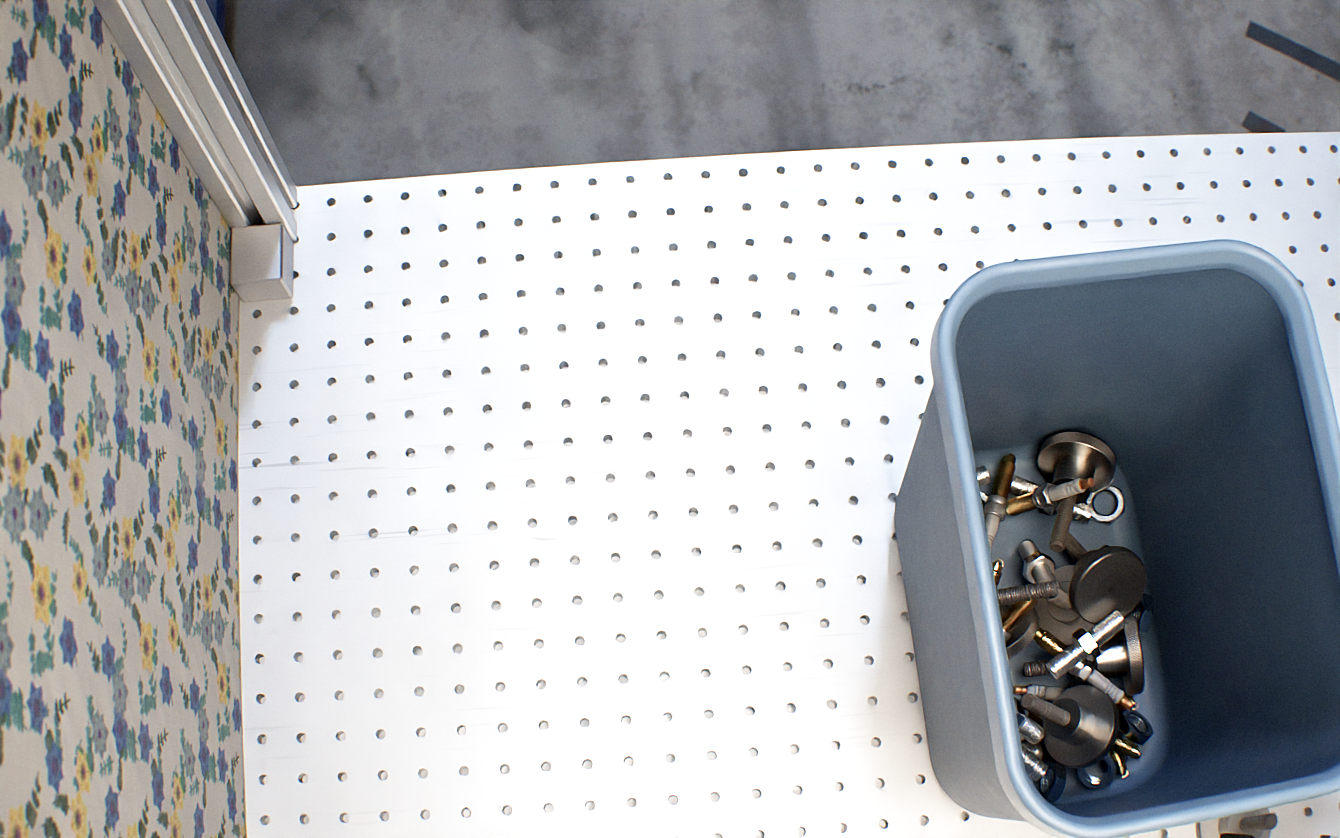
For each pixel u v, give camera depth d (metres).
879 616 1.009
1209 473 0.886
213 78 0.857
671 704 0.994
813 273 1.072
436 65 2.004
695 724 0.990
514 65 2.004
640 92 1.994
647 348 1.057
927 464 0.845
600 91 1.994
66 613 0.684
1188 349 0.862
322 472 1.033
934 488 0.831
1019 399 0.936
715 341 1.058
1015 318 0.812
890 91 1.997
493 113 1.985
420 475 1.033
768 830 0.972
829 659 1.003
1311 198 1.091
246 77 2.000
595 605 1.010
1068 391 0.934
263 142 0.986
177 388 0.898
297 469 1.033
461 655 1.001
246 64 2.005
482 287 1.068
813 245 1.077
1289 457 0.780
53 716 0.654
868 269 1.077
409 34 2.016
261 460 1.035
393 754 0.983
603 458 1.036
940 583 0.849
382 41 2.013
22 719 0.617
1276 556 0.806
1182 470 0.926
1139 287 0.792
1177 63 2.014
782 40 2.015
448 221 1.081
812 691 0.996
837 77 2.001
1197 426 0.897
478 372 1.052
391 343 1.057
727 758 0.984
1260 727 0.834
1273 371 0.790
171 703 0.836
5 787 0.590
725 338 1.059
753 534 1.023
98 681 0.719
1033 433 1.004
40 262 0.679
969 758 0.818
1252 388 0.817
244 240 1.038
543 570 1.016
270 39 2.015
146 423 0.832
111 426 0.771
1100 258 0.755
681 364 1.054
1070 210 1.086
